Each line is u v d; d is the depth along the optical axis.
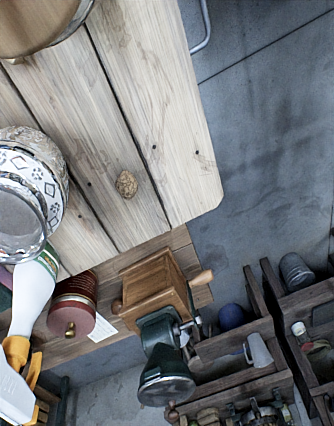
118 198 0.370
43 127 0.301
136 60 0.273
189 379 0.418
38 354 0.331
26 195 0.221
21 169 0.235
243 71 1.130
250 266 1.904
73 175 0.341
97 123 0.306
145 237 0.418
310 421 1.781
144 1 0.245
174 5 0.250
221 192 0.386
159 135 0.324
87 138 0.315
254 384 1.584
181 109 0.309
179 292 0.539
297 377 1.879
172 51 0.273
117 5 0.245
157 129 0.319
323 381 1.882
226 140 1.309
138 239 0.419
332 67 1.163
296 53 1.112
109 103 0.295
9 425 2.188
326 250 1.912
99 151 0.326
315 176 1.507
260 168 1.429
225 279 1.955
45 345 0.715
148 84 0.289
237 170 1.418
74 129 0.307
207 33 0.319
